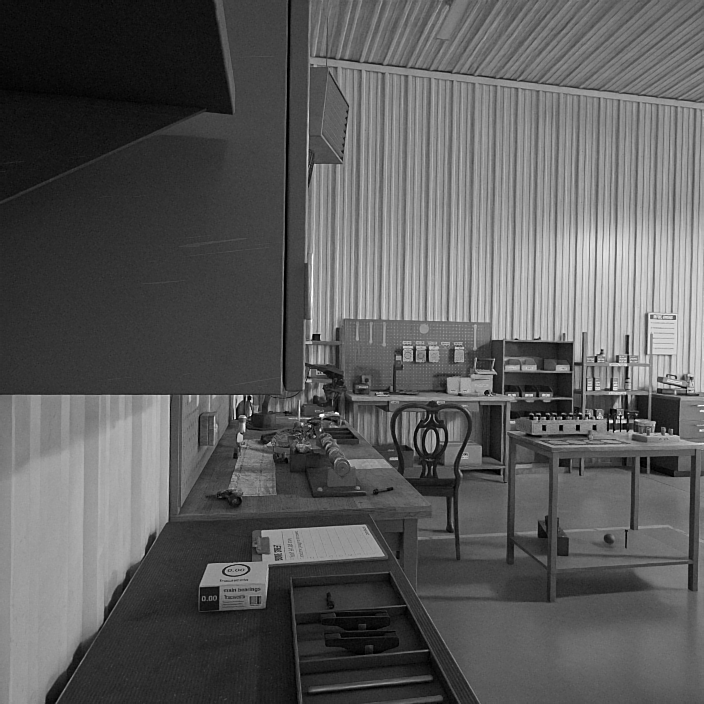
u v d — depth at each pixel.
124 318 0.404
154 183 0.407
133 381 0.406
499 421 5.366
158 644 0.748
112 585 0.920
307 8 0.428
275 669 0.695
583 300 5.799
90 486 0.774
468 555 3.227
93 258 0.400
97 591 0.784
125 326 0.404
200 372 0.415
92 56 0.296
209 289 0.415
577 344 5.801
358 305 5.326
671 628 2.409
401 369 5.111
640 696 1.926
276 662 0.710
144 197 0.406
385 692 0.646
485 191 5.578
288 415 4.885
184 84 0.325
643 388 5.960
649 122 5.921
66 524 0.695
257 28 0.419
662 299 5.987
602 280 5.838
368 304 5.365
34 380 0.393
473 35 4.832
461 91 5.505
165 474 1.300
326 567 1.022
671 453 2.755
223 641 0.759
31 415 0.598
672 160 5.983
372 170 5.352
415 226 5.439
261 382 0.424
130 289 0.405
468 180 5.539
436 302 5.493
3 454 0.515
